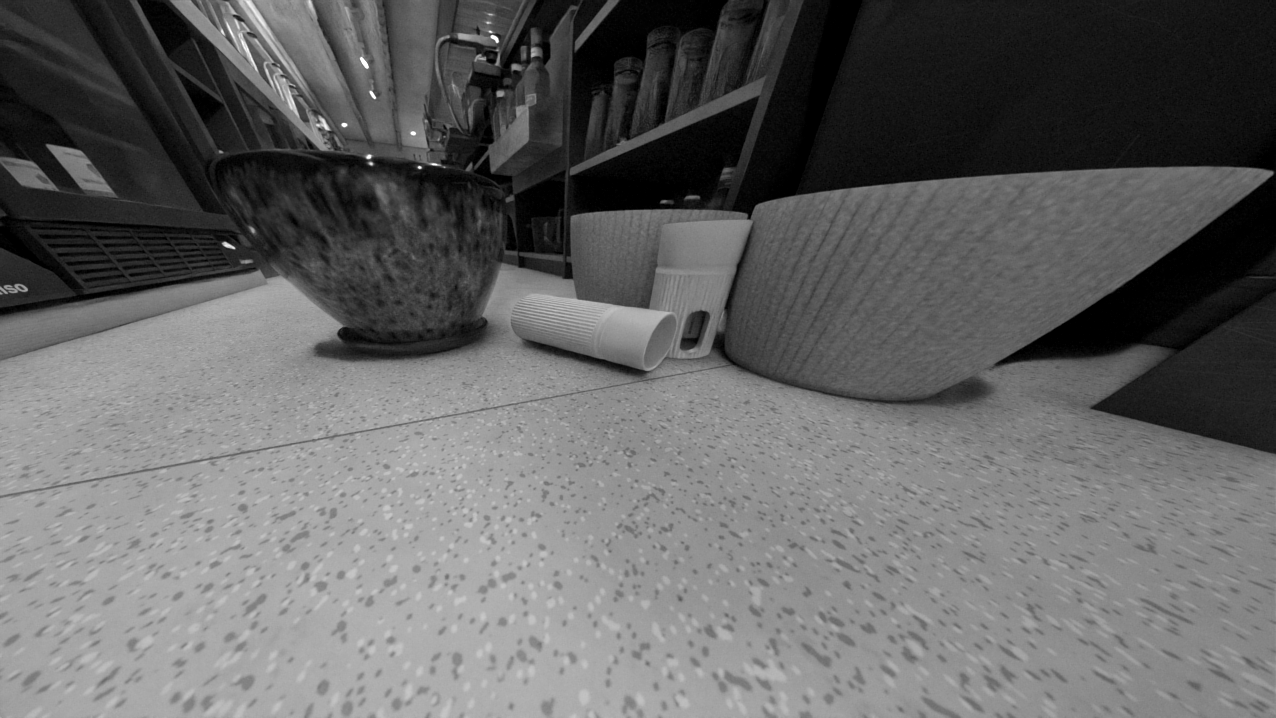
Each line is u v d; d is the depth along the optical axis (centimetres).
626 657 9.5
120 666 9.2
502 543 13.1
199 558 12.4
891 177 34.6
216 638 9.9
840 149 37.8
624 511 14.8
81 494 15.4
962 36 28.0
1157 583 11.8
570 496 15.6
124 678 9.0
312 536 13.4
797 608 10.9
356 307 28.4
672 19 64.0
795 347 25.9
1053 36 24.4
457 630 10.2
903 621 10.5
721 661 9.5
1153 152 22.4
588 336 30.0
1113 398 23.6
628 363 29.4
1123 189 14.1
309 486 16.1
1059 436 21.0
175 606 10.8
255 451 18.8
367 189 21.1
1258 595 11.4
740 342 31.2
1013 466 18.0
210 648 9.7
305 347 37.0
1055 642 10.0
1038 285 17.2
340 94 355.0
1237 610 10.9
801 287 23.4
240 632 10.1
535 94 82.6
